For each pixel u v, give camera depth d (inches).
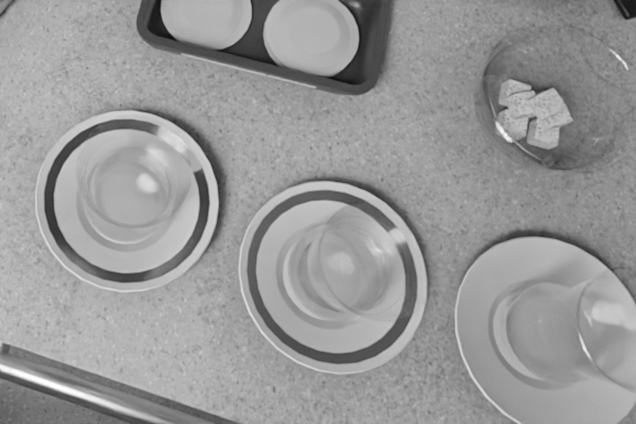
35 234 19.91
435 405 18.72
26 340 19.03
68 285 19.50
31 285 19.48
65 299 19.38
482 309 19.02
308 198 19.67
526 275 19.37
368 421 18.57
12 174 20.42
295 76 20.26
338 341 18.67
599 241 20.14
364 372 18.94
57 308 19.30
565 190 20.58
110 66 21.51
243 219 20.15
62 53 21.61
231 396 18.70
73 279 19.55
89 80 21.36
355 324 18.94
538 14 22.31
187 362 18.94
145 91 21.28
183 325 19.23
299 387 18.80
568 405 18.27
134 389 51.90
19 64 21.47
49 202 19.49
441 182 20.59
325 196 19.70
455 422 18.60
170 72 21.48
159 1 22.01
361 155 20.79
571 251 19.26
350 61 21.54
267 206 19.45
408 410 18.67
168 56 21.64
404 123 21.12
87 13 22.04
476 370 18.30
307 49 21.03
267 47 21.47
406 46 21.89
